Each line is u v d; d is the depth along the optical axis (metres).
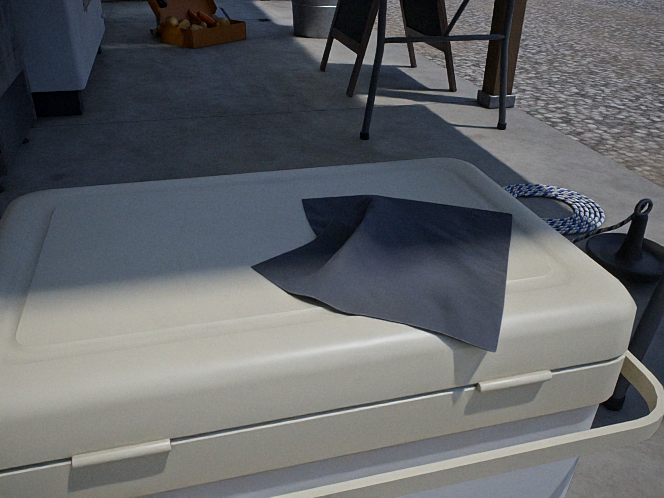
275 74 2.816
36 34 2.018
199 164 1.814
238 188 0.734
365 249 0.572
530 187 1.687
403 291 0.540
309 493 0.456
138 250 0.597
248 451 0.488
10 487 0.442
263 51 3.262
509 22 1.973
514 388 0.537
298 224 0.653
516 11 2.233
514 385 0.525
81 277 0.552
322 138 2.042
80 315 0.501
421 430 0.532
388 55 3.235
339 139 2.036
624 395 0.937
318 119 2.226
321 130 2.116
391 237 0.623
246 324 0.499
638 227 1.256
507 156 1.925
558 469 0.631
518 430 0.578
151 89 2.544
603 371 0.559
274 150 1.932
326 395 0.482
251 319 0.503
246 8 4.641
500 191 0.742
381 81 2.739
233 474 0.496
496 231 0.645
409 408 0.514
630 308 0.546
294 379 0.466
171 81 2.666
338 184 0.751
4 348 0.467
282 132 2.089
